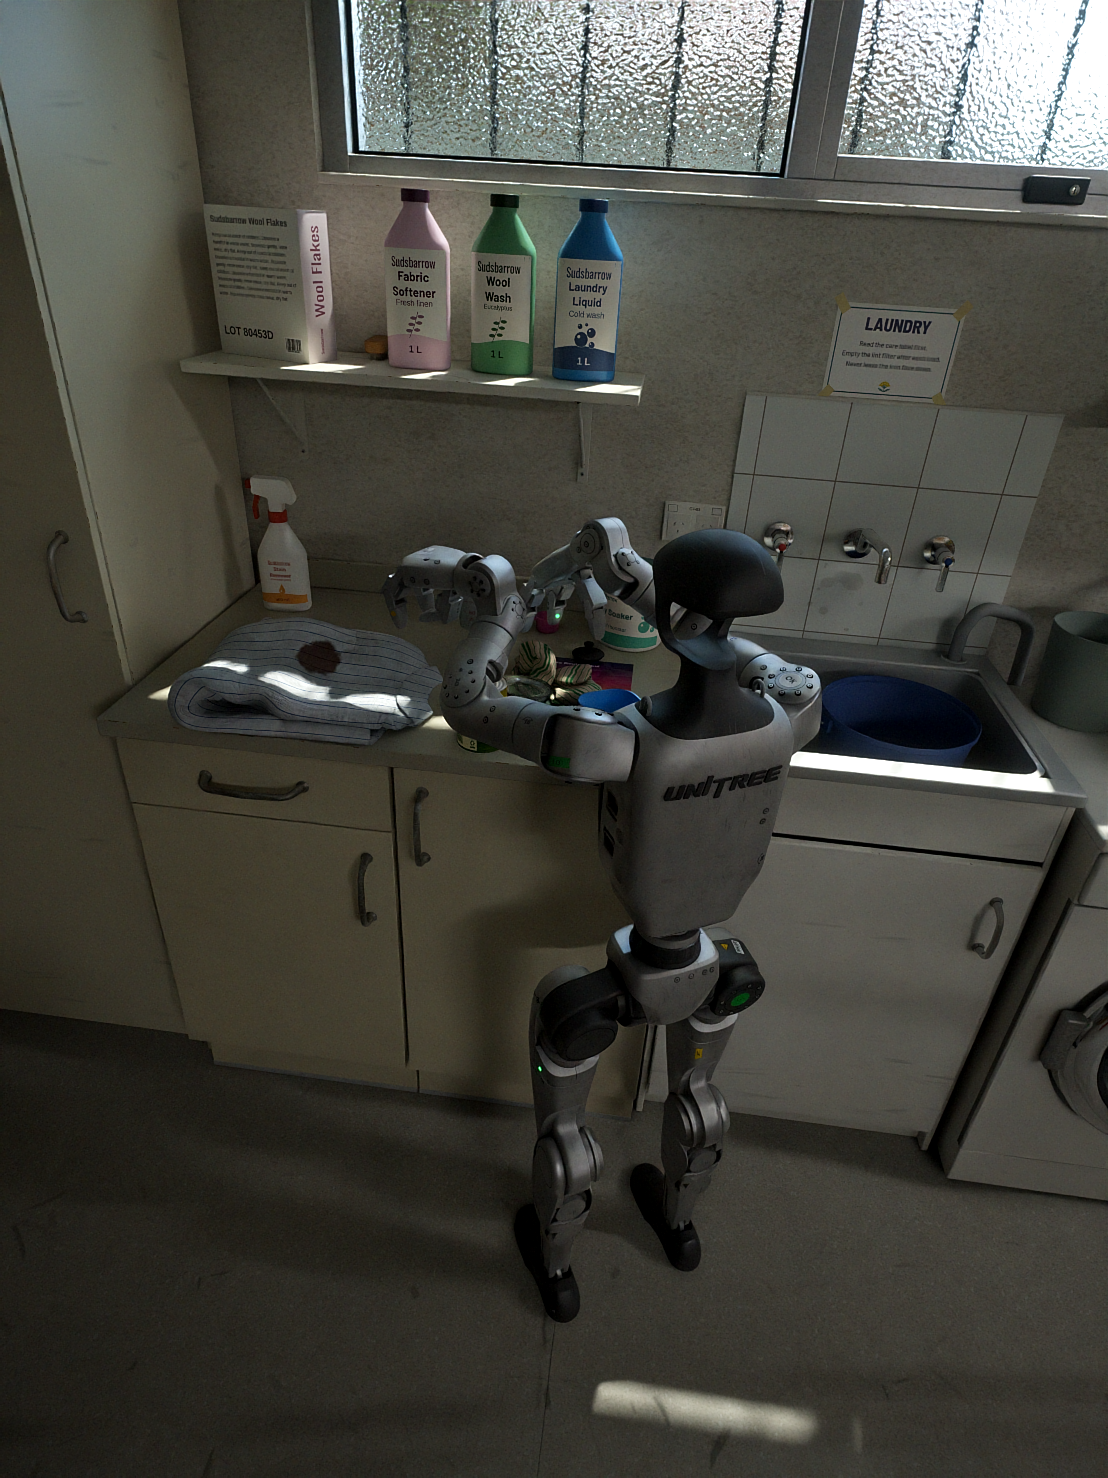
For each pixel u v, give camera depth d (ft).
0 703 4.813
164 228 4.549
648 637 5.316
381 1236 5.149
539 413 5.309
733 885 3.473
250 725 4.234
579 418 4.854
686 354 5.046
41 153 3.628
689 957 3.709
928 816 4.508
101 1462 4.161
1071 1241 5.339
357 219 4.897
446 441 5.461
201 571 5.303
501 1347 4.674
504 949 4.941
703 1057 4.389
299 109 4.667
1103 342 4.768
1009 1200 5.549
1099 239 4.536
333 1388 4.471
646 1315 4.849
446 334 4.726
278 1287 4.876
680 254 4.796
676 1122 4.569
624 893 3.356
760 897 4.832
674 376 5.113
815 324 4.890
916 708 5.363
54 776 5.032
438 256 4.513
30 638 4.574
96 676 4.646
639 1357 4.667
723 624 3.185
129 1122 5.700
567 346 4.630
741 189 4.694
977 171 4.548
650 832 3.144
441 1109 5.903
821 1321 4.870
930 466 5.177
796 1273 5.089
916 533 5.383
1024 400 4.958
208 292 5.046
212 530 5.384
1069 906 4.437
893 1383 4.623
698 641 3.219
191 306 4.883
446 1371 4.564
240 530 5.754
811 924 4.885
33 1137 5.575
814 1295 4.988
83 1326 4.657
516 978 5.046
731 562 2.770
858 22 4.305
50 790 5.090
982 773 4.401
